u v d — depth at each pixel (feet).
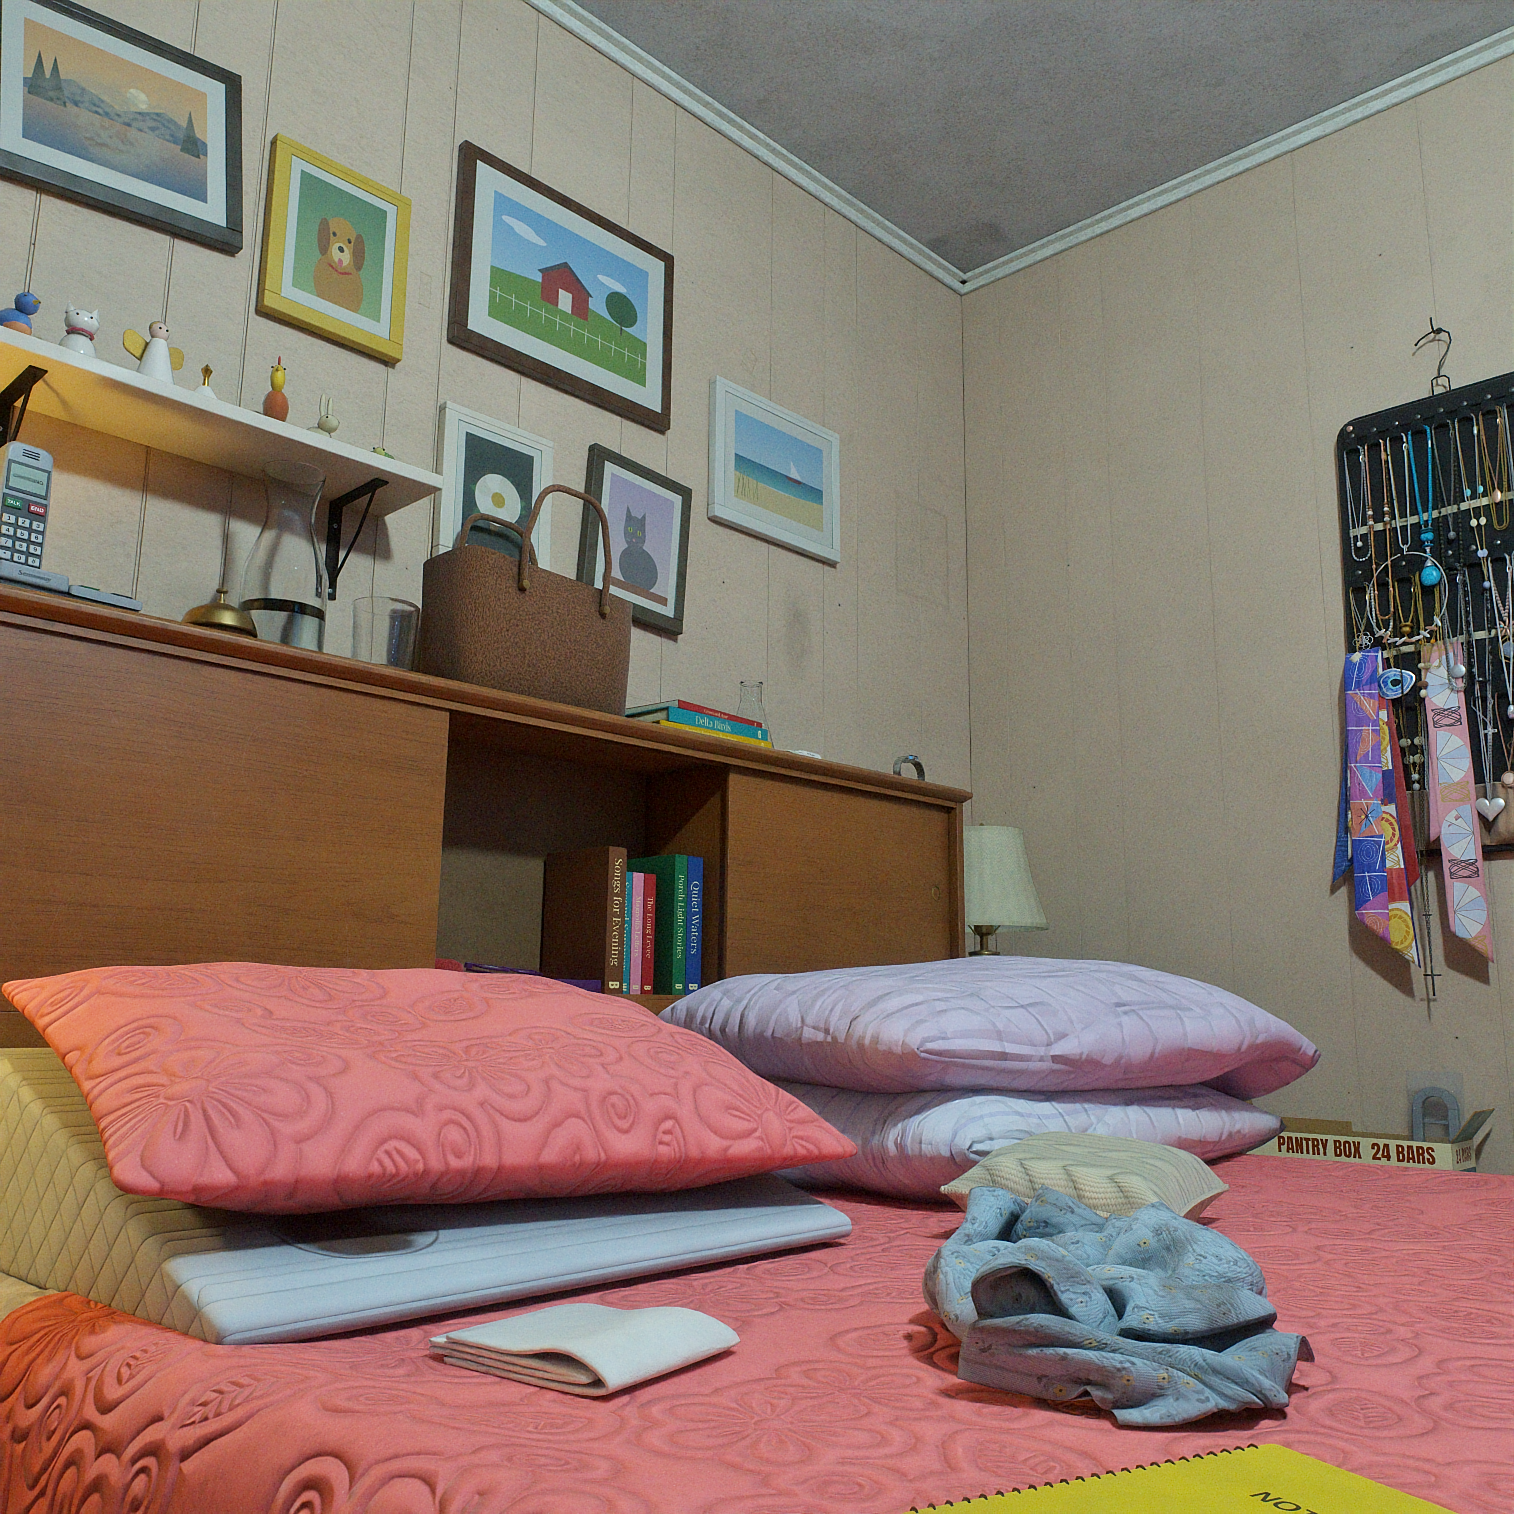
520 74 6.757
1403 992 6.834
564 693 5.671
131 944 4.130
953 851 7.426
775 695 7.593
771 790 6.427
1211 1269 2.527
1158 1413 2.112
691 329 7.460
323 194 5.752
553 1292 2.989
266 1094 2.826
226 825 4.398
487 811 5.976
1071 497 8.708
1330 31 7.134
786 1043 4.779
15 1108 3.344
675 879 6.099
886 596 8.496
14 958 3.885
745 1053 4.999
